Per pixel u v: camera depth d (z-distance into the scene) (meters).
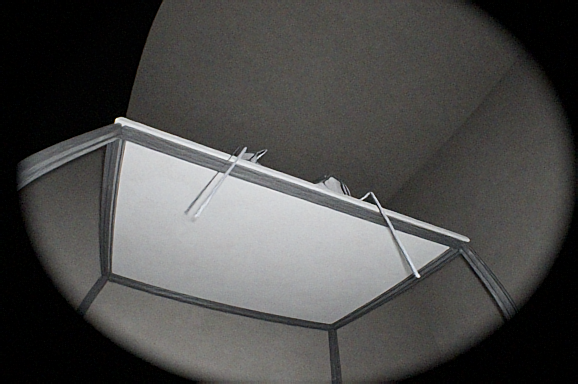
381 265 1.013
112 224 0.880
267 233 0.905
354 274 1.051
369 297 1.172
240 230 0.898
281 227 0.886
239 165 0.725
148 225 0.895
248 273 1.056
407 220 0.860
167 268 1.056
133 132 0.641
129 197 0.817
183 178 0.767
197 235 0.919
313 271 1.039
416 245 0.939
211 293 1.171
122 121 0.656
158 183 0.780
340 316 1.300
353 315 1.235
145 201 0.826
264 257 0.987
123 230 0.917
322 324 1.339
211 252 0.976
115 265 1.067
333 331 1.318
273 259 0.994
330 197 0.785
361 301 1.196
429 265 0.995
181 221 0.877
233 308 1.231
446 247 0.948
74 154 0.487
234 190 0.792
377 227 0.881
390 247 0.945
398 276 1.064
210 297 1.196
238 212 0.847
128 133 0.638
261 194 0.800
